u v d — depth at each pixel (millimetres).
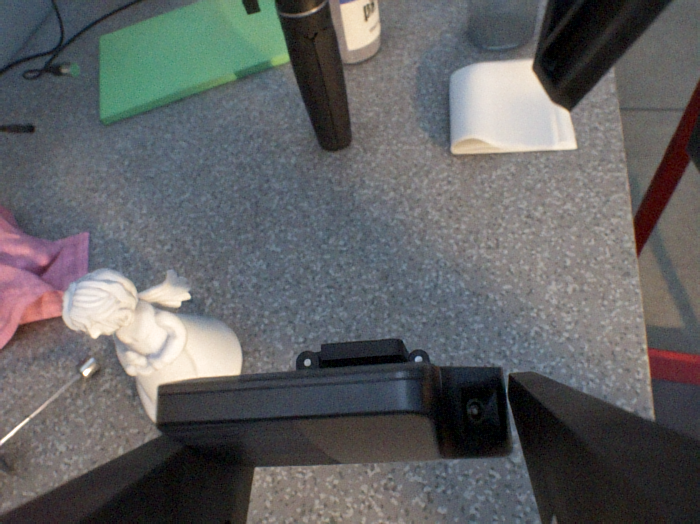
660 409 903
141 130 524
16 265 420
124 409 356
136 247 437
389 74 503
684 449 69
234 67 538
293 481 310
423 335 347
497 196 399
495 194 401
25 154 538
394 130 459
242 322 378
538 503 117
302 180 445
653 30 1816
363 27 490
